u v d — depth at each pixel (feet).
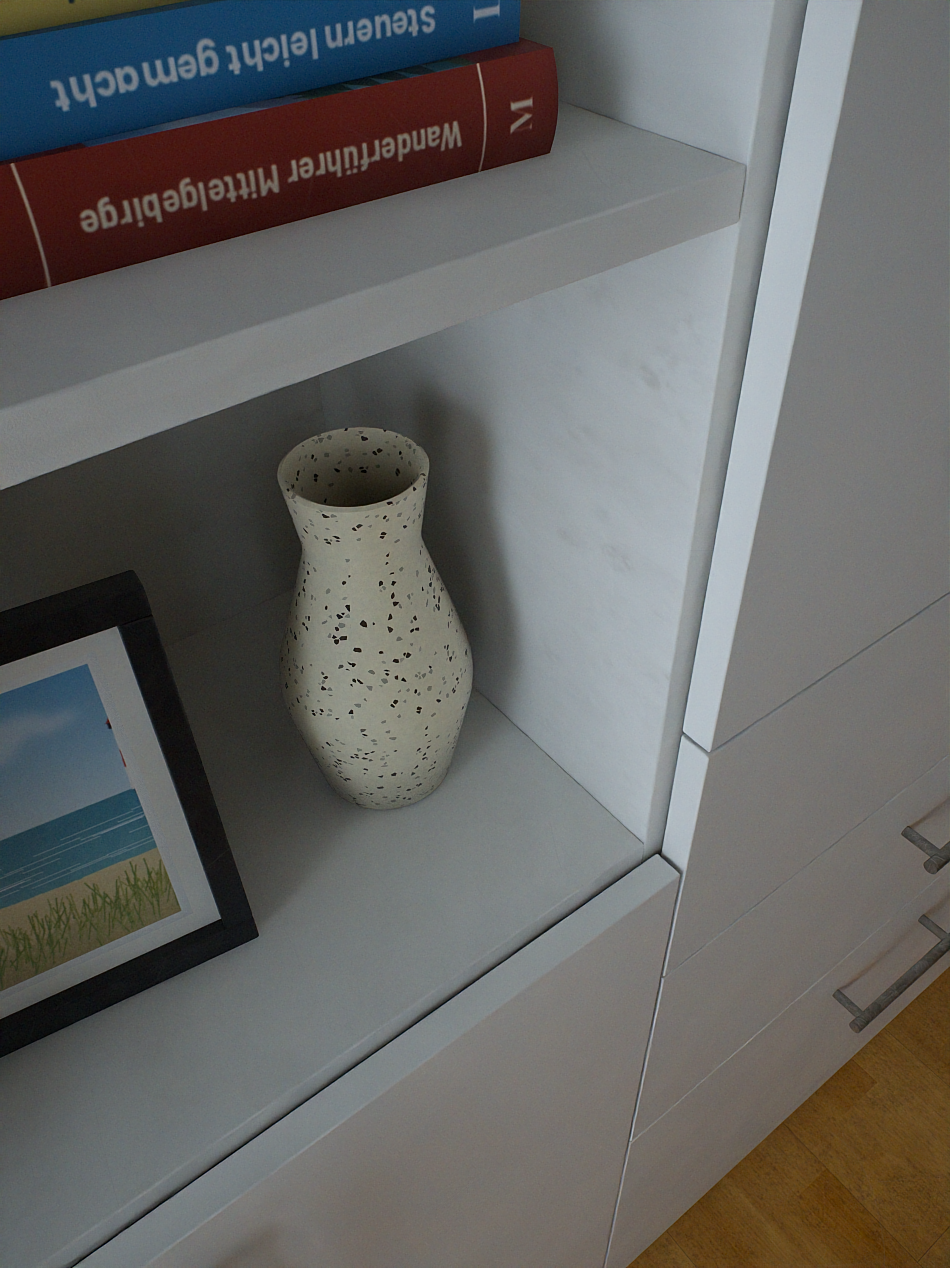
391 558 1.535
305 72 0.917
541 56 1.015
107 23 0.801
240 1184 1.452
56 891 1.499
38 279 0.855
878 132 1.037
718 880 1.947
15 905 1.477
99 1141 1.465
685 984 2.170
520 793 1.905
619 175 1.033
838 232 1.086
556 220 0.952
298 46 0.900
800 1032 3.140
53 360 0.773
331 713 1.657
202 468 2.031
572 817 1.863
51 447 0.758
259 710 2.071
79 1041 1.573
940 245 1.222
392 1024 1.596
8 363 0.771
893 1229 3.774
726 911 2.076
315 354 0.854
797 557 1.430
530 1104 1.979
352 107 0.929
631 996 2.000
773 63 0.994
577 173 1.040
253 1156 1.479
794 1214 3.817
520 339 1.483
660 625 1.505
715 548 1.390
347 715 1.650
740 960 2.325
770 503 1.304
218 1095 1.509
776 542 1.369
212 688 2.119
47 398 0.737
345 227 0.949
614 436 1.405
